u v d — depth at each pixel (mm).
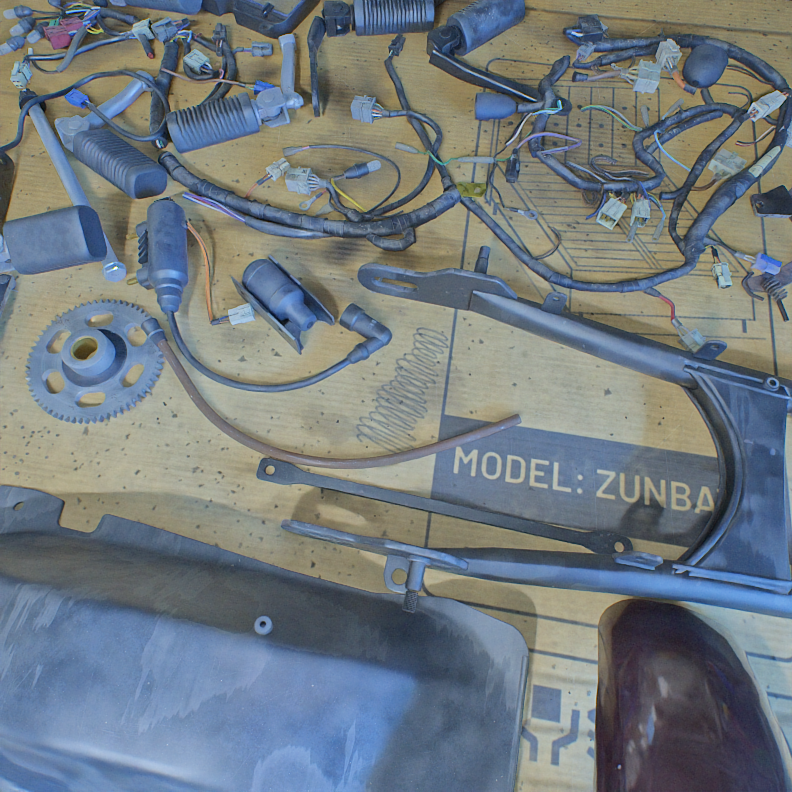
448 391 543
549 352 557
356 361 544
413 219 601
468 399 540
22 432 533
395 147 656
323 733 367
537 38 719
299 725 366
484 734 403
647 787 341
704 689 385
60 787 397
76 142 610
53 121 677
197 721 357
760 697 396
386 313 576
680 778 340
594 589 452
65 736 351
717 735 359
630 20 729
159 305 582
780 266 572
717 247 600
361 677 385
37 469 520
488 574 451
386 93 687
